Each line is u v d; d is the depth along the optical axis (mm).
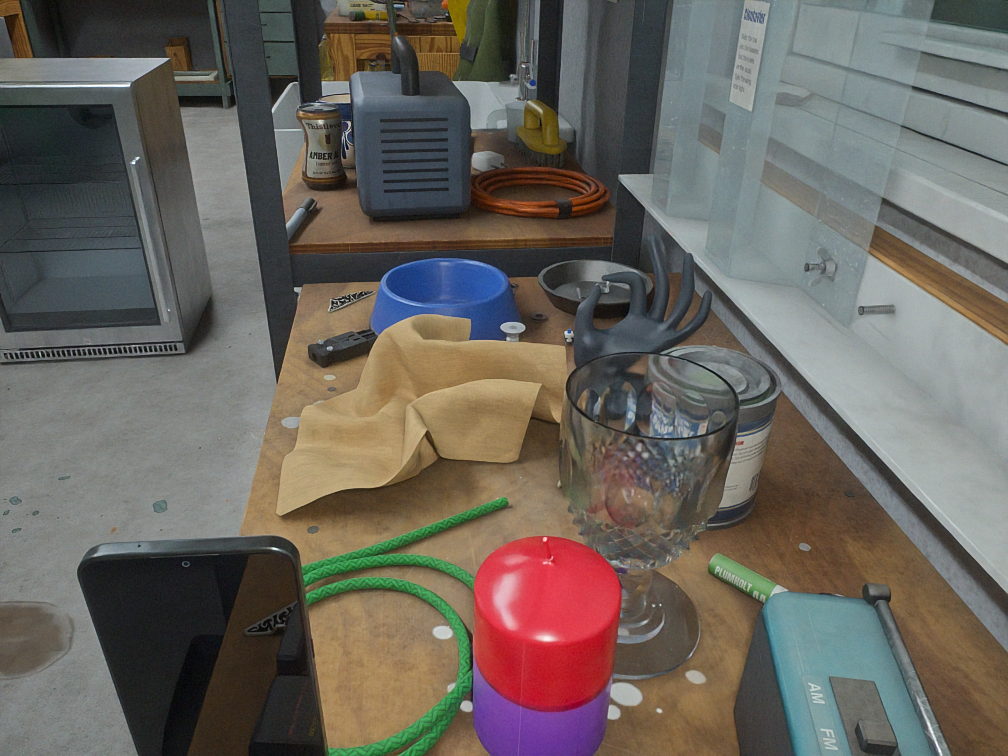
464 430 582
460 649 433
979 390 413
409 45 943
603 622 338
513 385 569
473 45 2175
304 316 823
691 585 488
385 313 758
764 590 469
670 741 392
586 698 353
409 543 517
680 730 398
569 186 1116
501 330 762
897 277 478
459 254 932
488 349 602
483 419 579
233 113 5815
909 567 505
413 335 611
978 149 516
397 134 918
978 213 417
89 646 1454
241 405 2208
